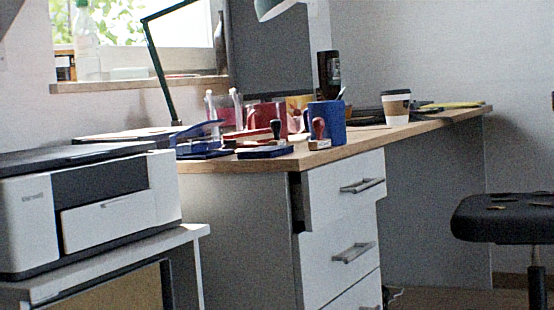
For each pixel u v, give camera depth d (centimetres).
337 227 156.4
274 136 159.5
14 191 107.1
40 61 171.4
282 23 245.8
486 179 296.1
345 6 315.2
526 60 283.8
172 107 198.0
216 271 149.6
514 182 291.2
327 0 317.7
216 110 180.7
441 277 302.9
